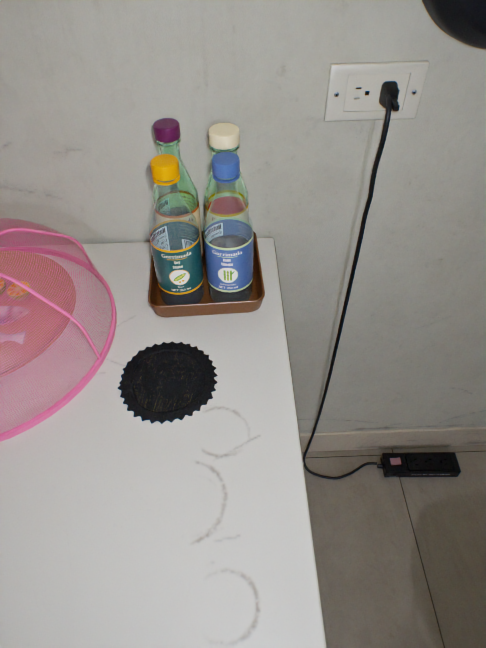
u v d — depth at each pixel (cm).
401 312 93.7
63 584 44.7
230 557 46.1
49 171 69.4
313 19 56.4
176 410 56.7
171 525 48.1
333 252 82.1
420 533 117.7
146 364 61.2
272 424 55.5
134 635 42.0
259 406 57.1
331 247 81.3
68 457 53.1
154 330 65.2
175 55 58.7
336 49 58.8
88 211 74.5
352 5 55.5
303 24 56.7
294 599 43.6
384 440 129.1
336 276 86.2
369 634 104.1
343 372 107.4
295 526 47.9
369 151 68.8
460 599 108.2
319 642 41.4
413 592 109.3
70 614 43.1
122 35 56.9
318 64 60.0
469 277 87.5
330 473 128.2
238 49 58.5
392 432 126.1
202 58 59.1
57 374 60.6
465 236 80.6
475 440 130.8
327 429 125.4
